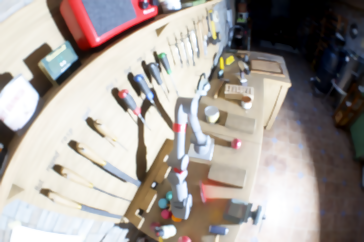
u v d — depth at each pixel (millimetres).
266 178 1377
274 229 972
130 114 474
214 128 978
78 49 245
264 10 3744
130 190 542
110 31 226
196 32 805
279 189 1240
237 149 834
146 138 589
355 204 579
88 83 300
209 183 742
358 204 542
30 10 96
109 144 409
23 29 104
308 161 1296
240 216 516
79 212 304
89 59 216
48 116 140
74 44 230
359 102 894
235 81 1264
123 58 384
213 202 666
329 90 1589
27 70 147
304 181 1170
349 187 778
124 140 470
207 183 744
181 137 487
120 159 465
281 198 1166
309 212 913
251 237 1004
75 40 213
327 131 1413
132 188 553
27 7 86
